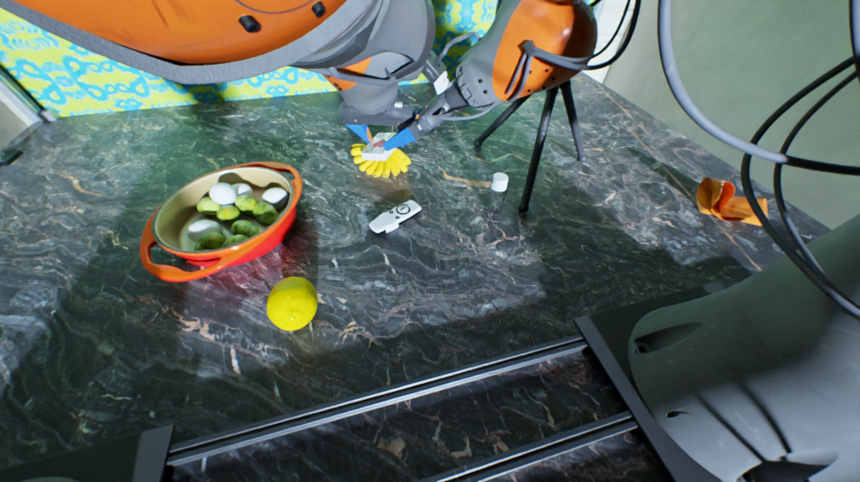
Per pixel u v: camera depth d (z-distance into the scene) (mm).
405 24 285
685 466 347
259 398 412
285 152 810
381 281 541
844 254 260
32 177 726
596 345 440
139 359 445
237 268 556
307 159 790
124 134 861
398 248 592
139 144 827
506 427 393
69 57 834
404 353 456
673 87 192
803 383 259
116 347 456
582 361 451
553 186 727
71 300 508
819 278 245
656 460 372
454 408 407
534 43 398
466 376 415
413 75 398
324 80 1040
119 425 390
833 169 212
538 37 393
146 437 359
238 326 481
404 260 573
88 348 455
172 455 356
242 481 354
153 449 351
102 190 697
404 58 370
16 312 492
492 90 476
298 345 462
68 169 749
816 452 278
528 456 357
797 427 274
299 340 467
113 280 535
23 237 599
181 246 577
